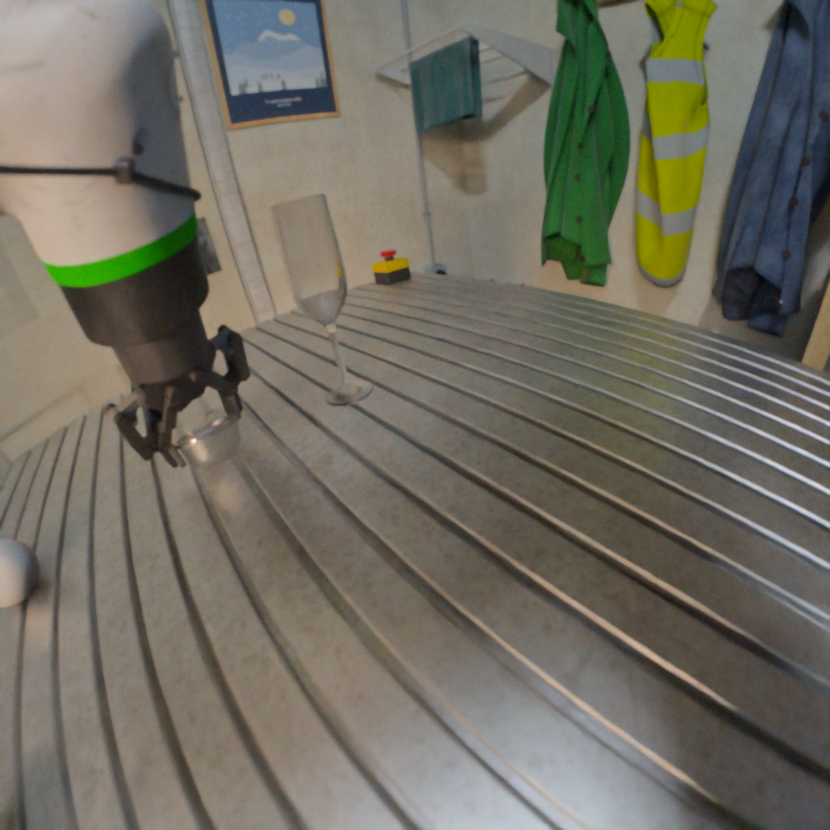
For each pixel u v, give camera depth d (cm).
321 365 49.3
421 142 94.3
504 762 16.0
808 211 50.7
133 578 24.6
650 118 55.5
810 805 12.2
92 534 28.3
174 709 16.6
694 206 66.3
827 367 73.8
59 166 8.0
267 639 20.3
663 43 44.3
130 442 23.6
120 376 69.3
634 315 58.1
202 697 17.4
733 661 18.2
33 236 9.9
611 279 103.0
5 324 43.1
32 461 40.8
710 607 20.8
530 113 83.4
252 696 17.7
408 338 53.7
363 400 40.5
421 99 76.9
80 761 13.2
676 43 43.8
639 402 37.4
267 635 20.6
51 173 7.3
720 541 24.2
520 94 80.7
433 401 39.1
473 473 30.7
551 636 20.3
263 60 52.0
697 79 47.9
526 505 28.0
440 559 24.5
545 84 74.7
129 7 5.8
